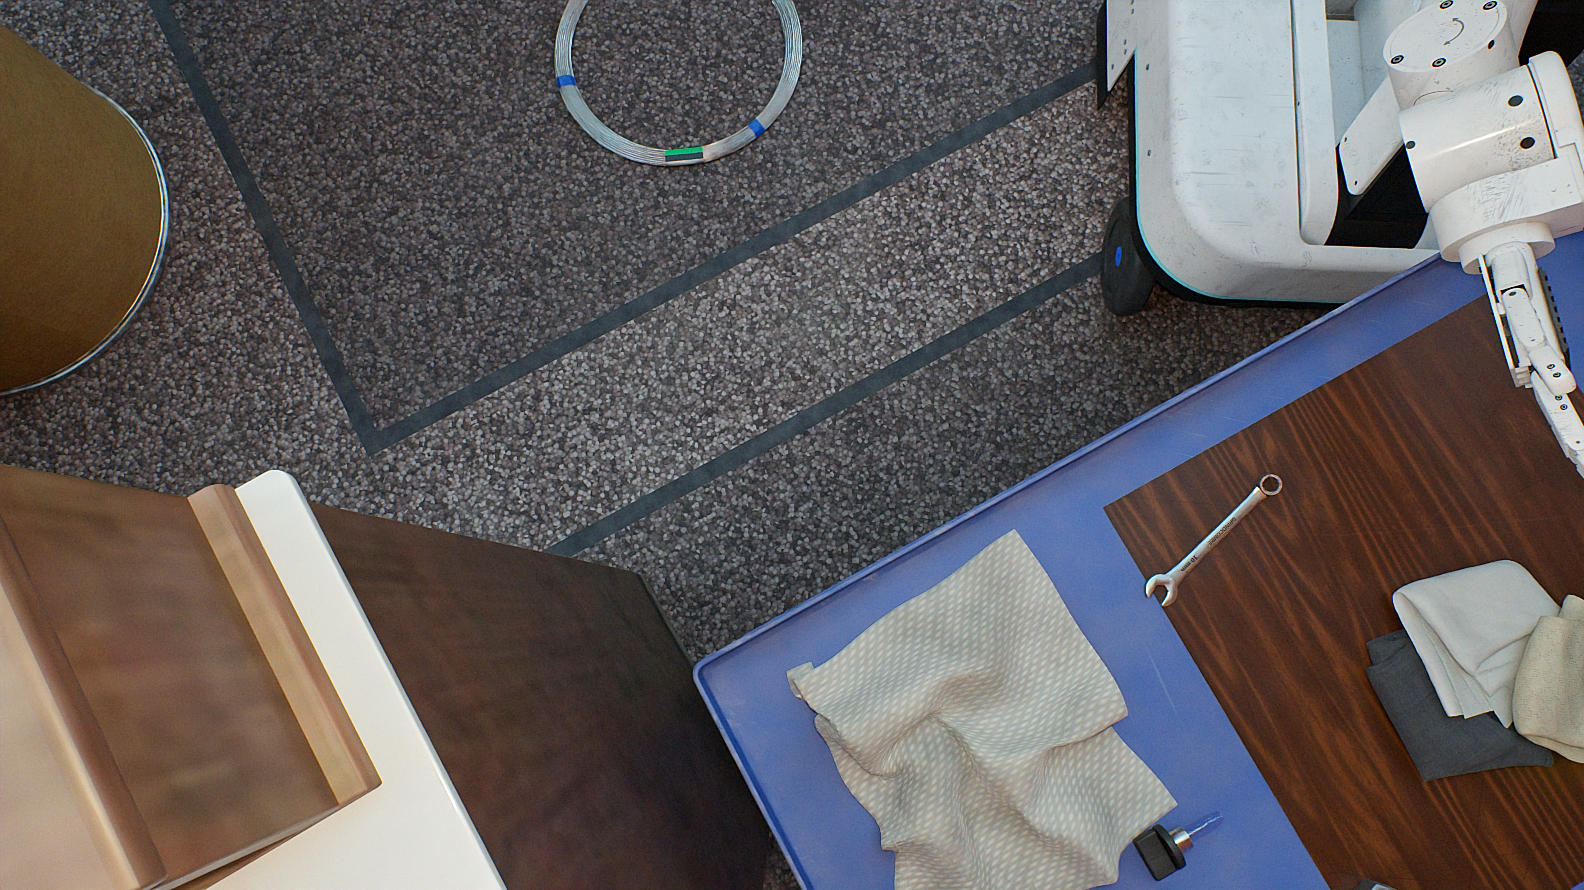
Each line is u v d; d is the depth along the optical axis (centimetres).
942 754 72.9
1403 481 78.3
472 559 70.0
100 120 155.9
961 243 167.3
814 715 75.6
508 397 163.2
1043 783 73.3
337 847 40.1
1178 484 78.2
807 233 167.6
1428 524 77.7
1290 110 130.5
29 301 146.0
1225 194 128.7
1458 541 77.5
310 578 41.8
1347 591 76.9
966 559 77.4
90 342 161.3
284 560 41.9
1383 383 79.5
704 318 165.3
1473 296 80.7
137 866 25.6
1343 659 76.1
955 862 71.5
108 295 158.2
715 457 161.6
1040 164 169.5
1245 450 78.7
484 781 50.0
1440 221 69.0
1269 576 77.1
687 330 164.9
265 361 164.2
